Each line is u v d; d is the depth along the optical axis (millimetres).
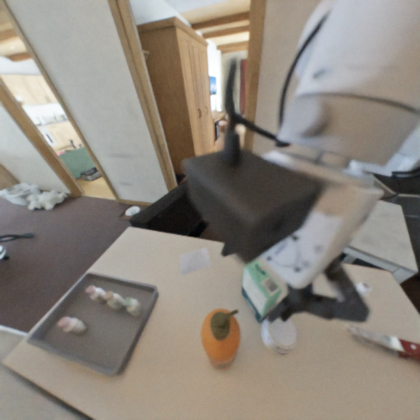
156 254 623
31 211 2470
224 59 6292
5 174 2757
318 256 108
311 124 77
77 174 3224
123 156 1870
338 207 95
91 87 1448
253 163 84
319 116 76
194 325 423
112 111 1543
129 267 584
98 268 591
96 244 1794
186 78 2264
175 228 1447
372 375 329
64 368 374
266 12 902
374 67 69
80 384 351
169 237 691
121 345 398
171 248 641
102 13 1097
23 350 408
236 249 68
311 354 361
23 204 2609
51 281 1460
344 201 93
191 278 531
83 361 353
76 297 504
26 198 2595
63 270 1547
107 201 2539
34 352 403
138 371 361
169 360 371
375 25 66
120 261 609
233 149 75
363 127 77
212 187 68
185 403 318
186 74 2250
